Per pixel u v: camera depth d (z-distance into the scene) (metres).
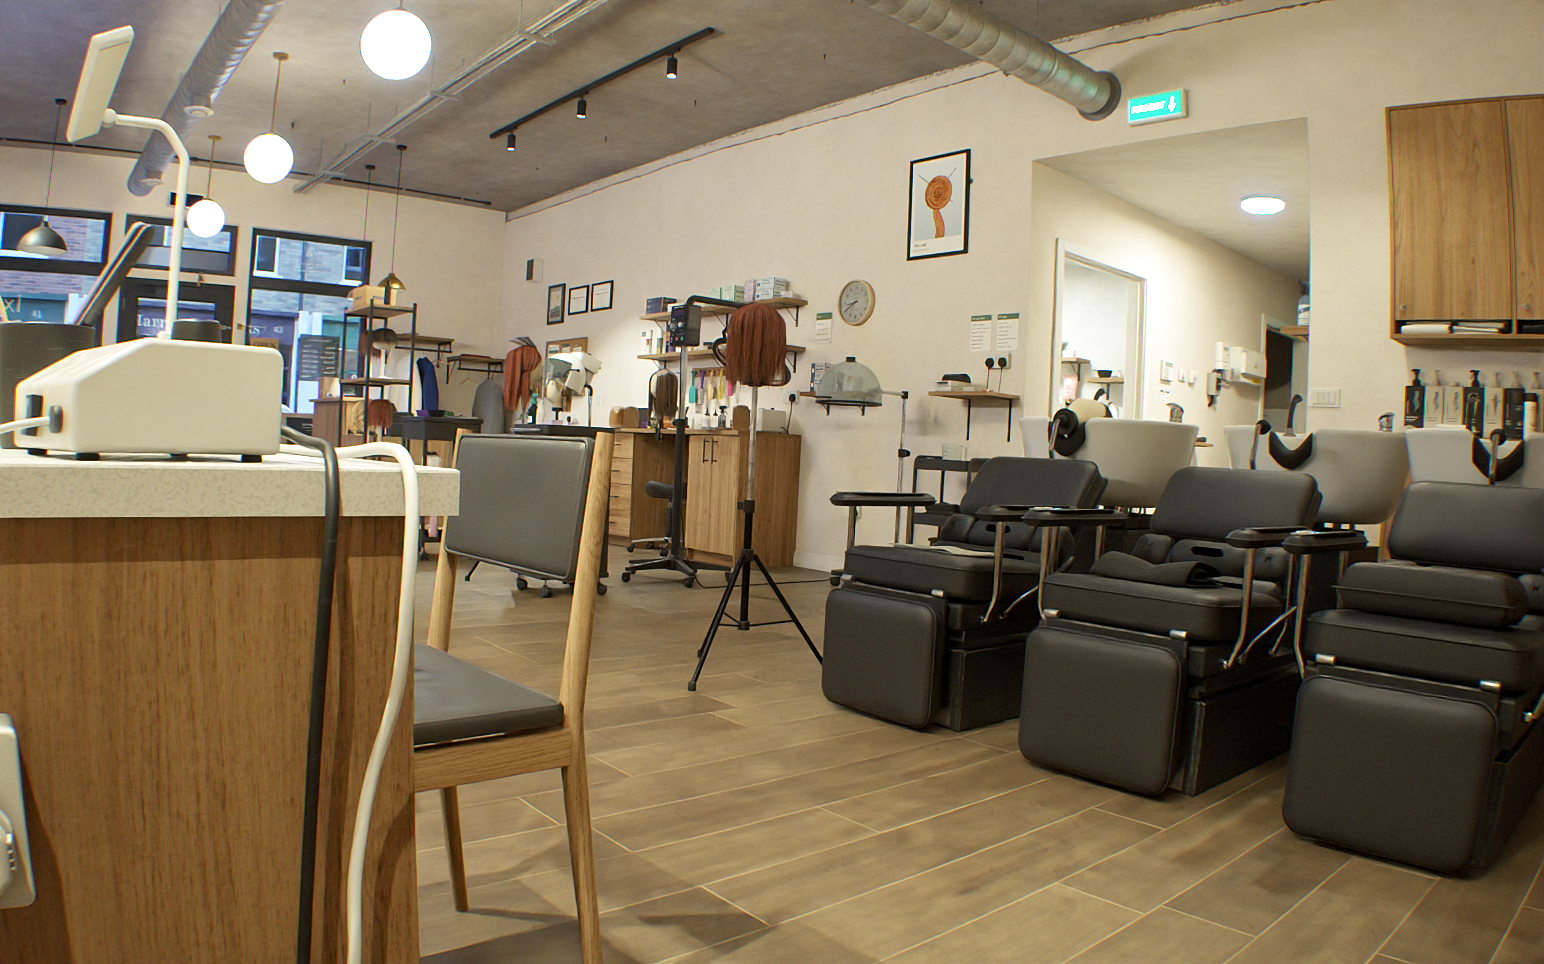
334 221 9.245
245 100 6.630
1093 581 2.489
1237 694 2.397
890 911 1.673
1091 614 2.469
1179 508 2.874
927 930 1.602
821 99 6.605
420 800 2.076
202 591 0.465
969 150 5.749
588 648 1.243
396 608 0.531
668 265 8.106
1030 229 5.456
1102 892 1.754
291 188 8.939
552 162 8.429
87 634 0.429
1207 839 2.013
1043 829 2.083
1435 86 3.715
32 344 0.582
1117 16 4.874
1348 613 1.999
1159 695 2.226
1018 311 5.531
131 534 0.441
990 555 3.009
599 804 2.138
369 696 0.524
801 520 6.905
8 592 0.404
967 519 3.403
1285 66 4.266
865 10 5.122
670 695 3.146
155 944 0.453
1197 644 2.285
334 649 0.510
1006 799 2.277
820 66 5.996
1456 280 3.549
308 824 0.475
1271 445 3.114
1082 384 7.680
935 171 5.955
